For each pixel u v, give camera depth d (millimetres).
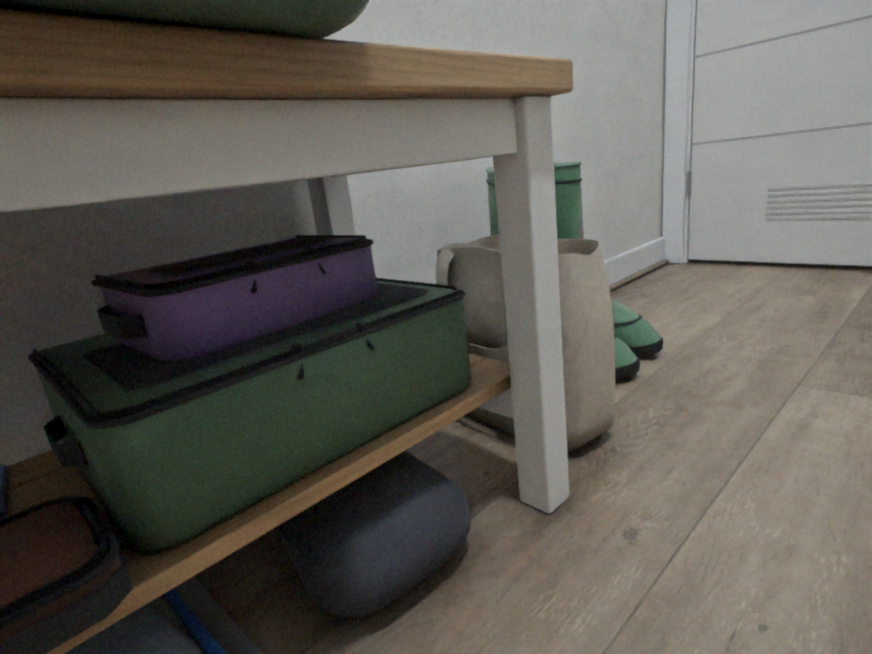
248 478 381
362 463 438
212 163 287
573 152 1247
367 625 465
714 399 782
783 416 716
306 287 462
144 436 329
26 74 209
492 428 776
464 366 534
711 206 1537
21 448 576
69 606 285
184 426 344
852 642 401
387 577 447
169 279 404
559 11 1136
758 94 1381
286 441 399
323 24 276
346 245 493
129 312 419
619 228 1457
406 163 381
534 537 546
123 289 409
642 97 1446
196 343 398
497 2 999
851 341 925
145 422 327
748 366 877
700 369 887
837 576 459
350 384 435
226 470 369
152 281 407
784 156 1379
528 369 536
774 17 1314
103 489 365
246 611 497
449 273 749
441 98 397
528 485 586
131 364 404
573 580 486
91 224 592
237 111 292
